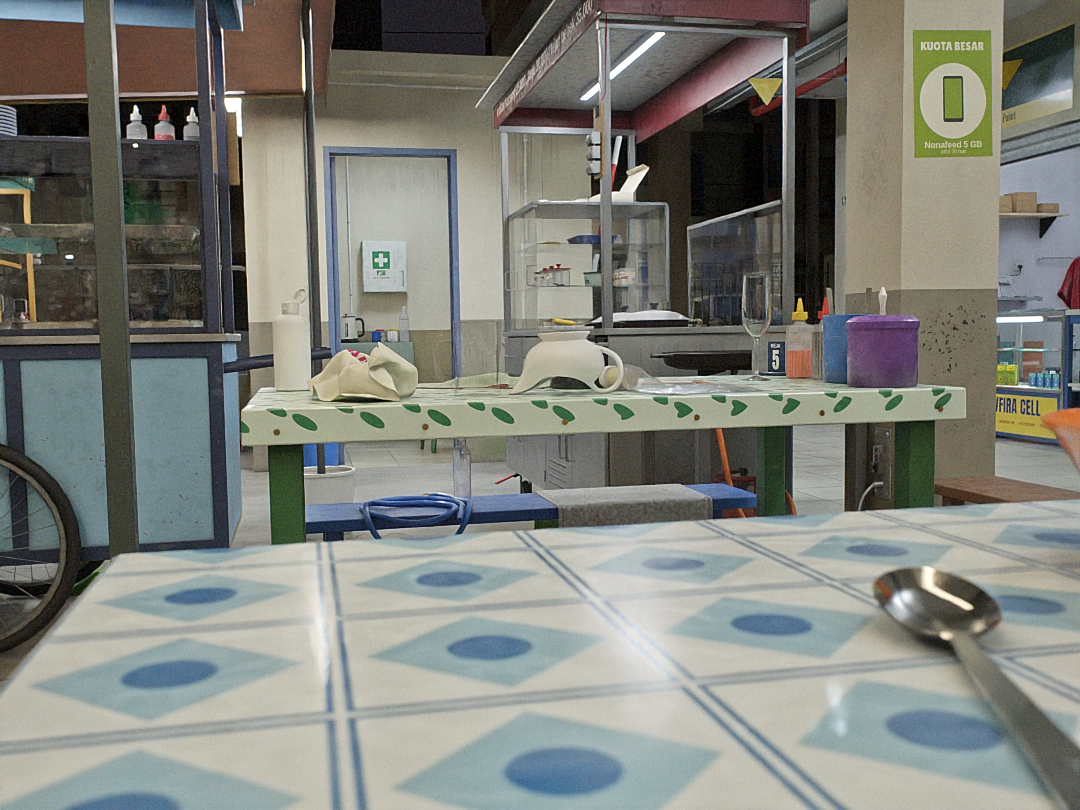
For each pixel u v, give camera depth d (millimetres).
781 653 331
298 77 5949
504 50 8152
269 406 1586
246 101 6446
